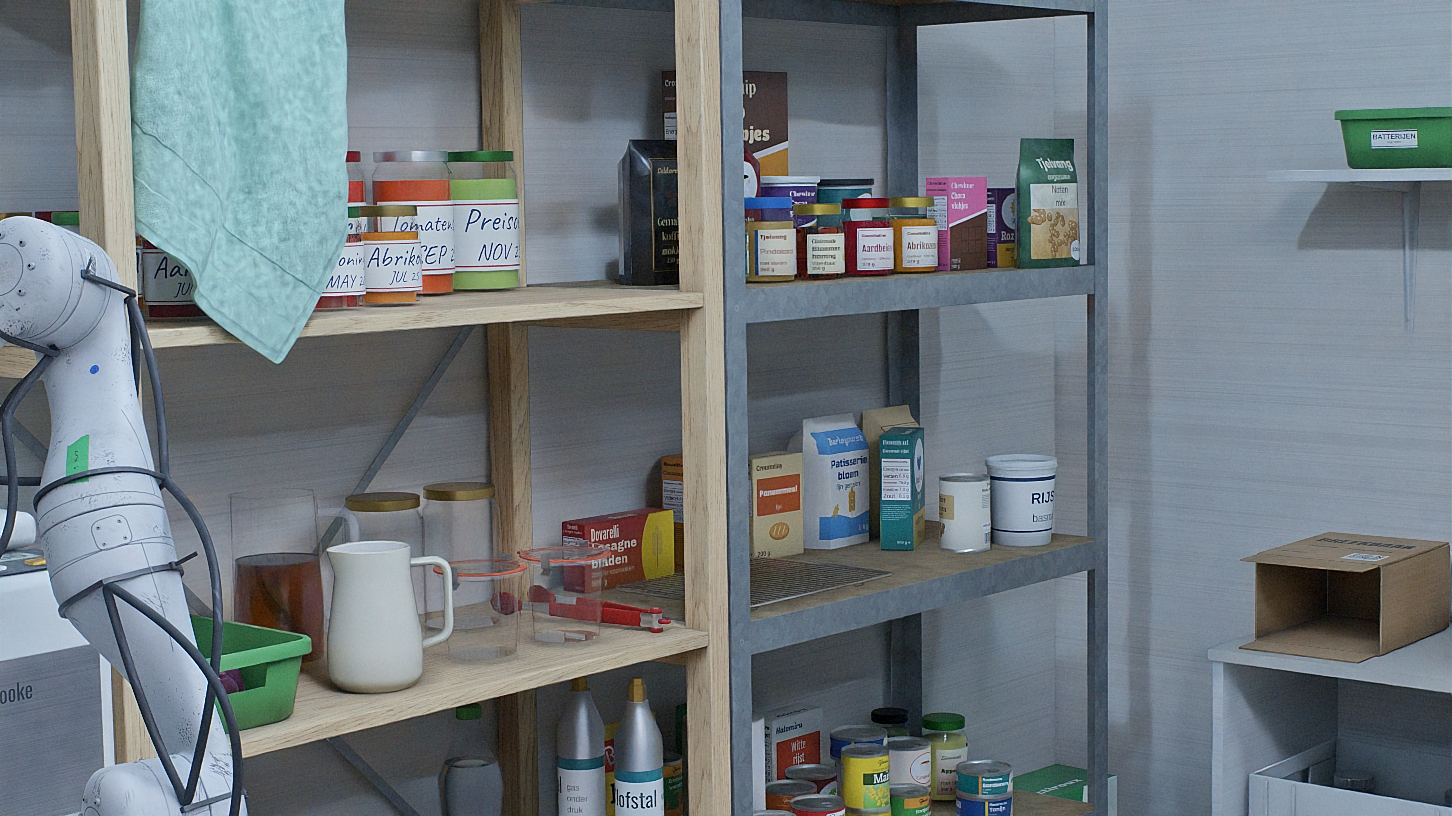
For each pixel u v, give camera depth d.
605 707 3.306
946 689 3.942
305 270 2.315
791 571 3.191
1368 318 3.746
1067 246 3.438
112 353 1.769
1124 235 4.030
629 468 3.318
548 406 3.189
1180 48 3.929
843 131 3.652
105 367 1.764
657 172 3.014
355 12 2.898
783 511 3.413
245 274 2.281
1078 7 3.413
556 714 3.231
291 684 2.405
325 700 2.506
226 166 2.260
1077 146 4.077
